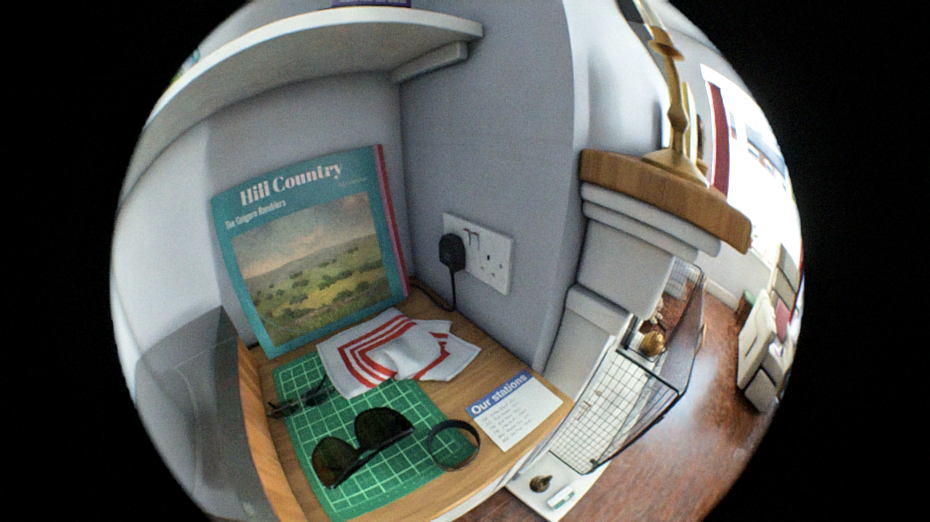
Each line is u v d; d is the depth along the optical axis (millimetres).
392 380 362
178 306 251
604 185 210
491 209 336
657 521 310
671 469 567
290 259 371
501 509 669
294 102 287
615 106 237
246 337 394
